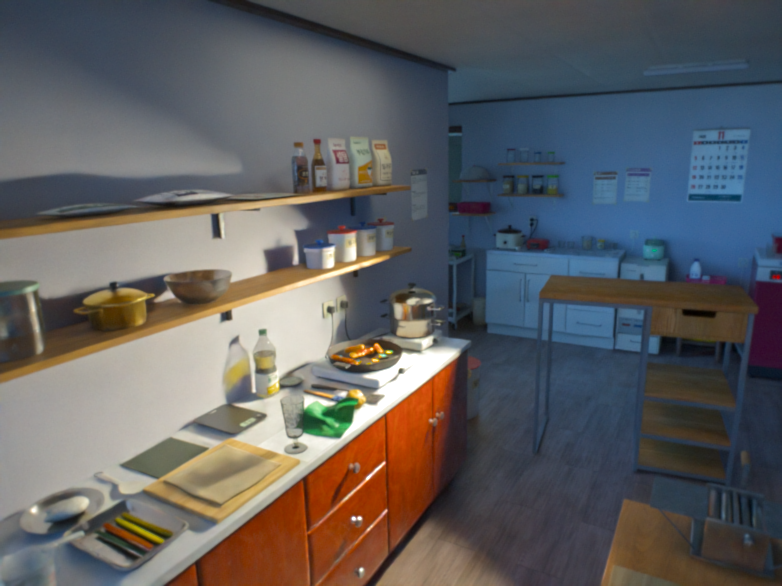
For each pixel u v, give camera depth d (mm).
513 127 5454
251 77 2085
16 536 1388
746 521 1482
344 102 2617
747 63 3292
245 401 2170
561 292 3028
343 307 2728
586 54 3132
